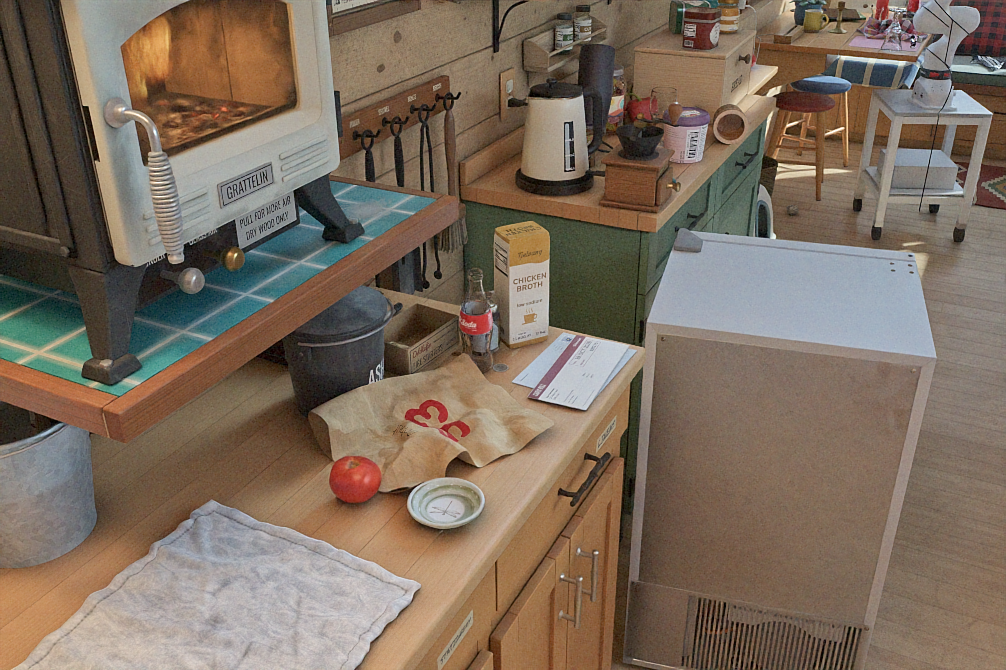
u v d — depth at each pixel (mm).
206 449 1334
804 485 1764
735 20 2764
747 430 1746
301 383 1370
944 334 3441
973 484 2669
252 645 1006
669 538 1907
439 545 1154
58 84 807
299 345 1312
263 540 1153
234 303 1051
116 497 1241
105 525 1192
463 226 2155
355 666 980
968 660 2113
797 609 1896
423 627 1037
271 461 1308
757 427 1737
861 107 5335
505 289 1537
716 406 1741
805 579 1858
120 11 811
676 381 1741
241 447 1338
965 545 2446
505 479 1268
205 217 950
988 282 3821
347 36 1728
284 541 1149
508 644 1309
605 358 1541
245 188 994
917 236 4245
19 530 1095
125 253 876
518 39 2339
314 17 1039
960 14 3876
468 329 1462
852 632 1881
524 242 1500
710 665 2062
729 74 2633
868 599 1838
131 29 834
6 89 831
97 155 845
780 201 4646
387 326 1562
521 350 1575
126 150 848
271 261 1151
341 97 1750
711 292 1807
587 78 2411
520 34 2348
